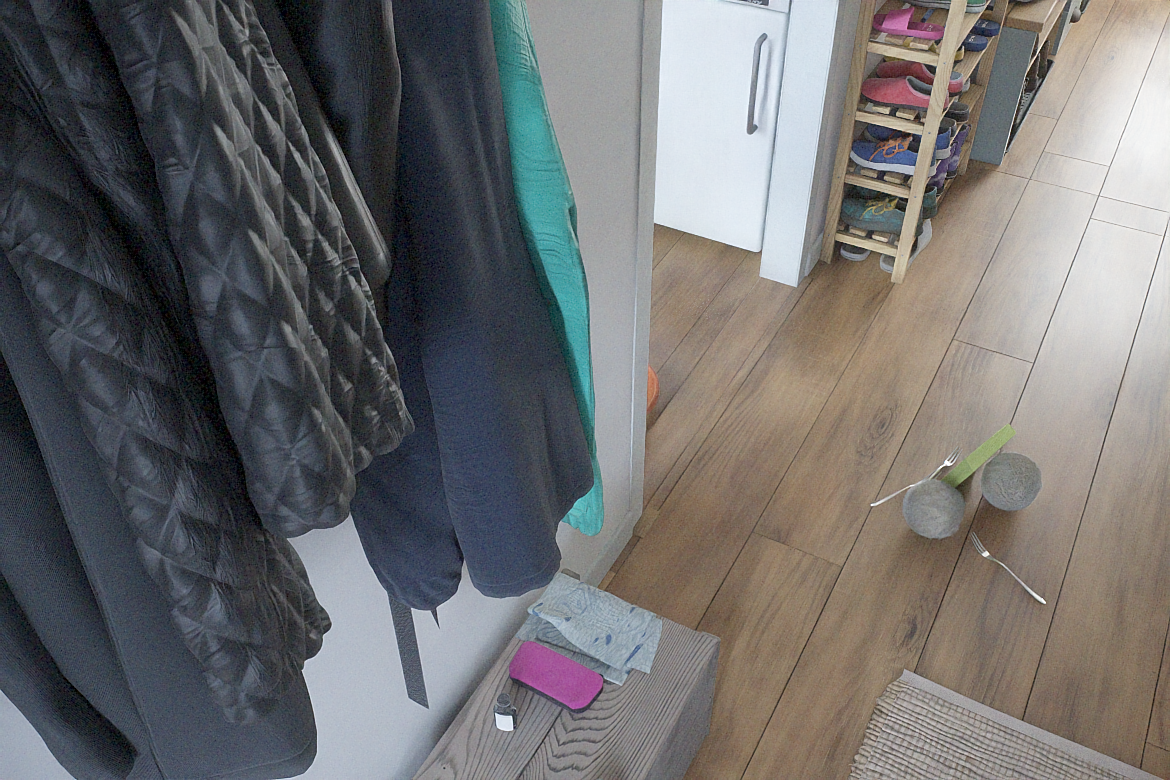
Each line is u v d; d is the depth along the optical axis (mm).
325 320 715
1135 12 4267
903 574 2269
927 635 2158
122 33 572
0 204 558
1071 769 1933
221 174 602
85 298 590
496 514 1044
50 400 629
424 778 1634
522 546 1065
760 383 2711
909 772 1934
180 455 648
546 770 1640
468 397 971
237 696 728
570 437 1139
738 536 2351
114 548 689
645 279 1955
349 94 773
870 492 2438
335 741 1488
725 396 2678
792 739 1996
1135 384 2687
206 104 591
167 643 743
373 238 796
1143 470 2475
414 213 873
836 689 2071
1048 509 2394
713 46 2743
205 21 603
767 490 2448
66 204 575
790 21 2557
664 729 1687
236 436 682
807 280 3020
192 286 635
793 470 2492
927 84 2745
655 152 1808
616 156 1687
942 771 1935
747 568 2287
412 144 842
